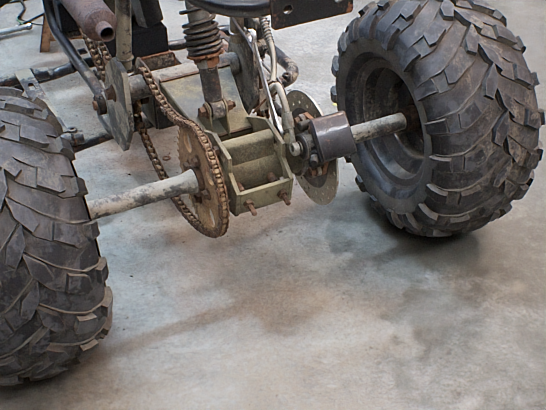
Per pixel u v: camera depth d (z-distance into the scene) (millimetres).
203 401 1255
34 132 1119
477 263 1476
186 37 1323
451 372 1282
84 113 1928
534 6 2293
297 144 1309
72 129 1544
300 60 2093
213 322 1385
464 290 1423
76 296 1124
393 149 1529
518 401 1235
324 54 2114
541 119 1360
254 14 973
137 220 1607
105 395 1271
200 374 1297
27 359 1145
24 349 1129
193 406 1248
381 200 1516
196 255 1520
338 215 1597
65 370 1230
